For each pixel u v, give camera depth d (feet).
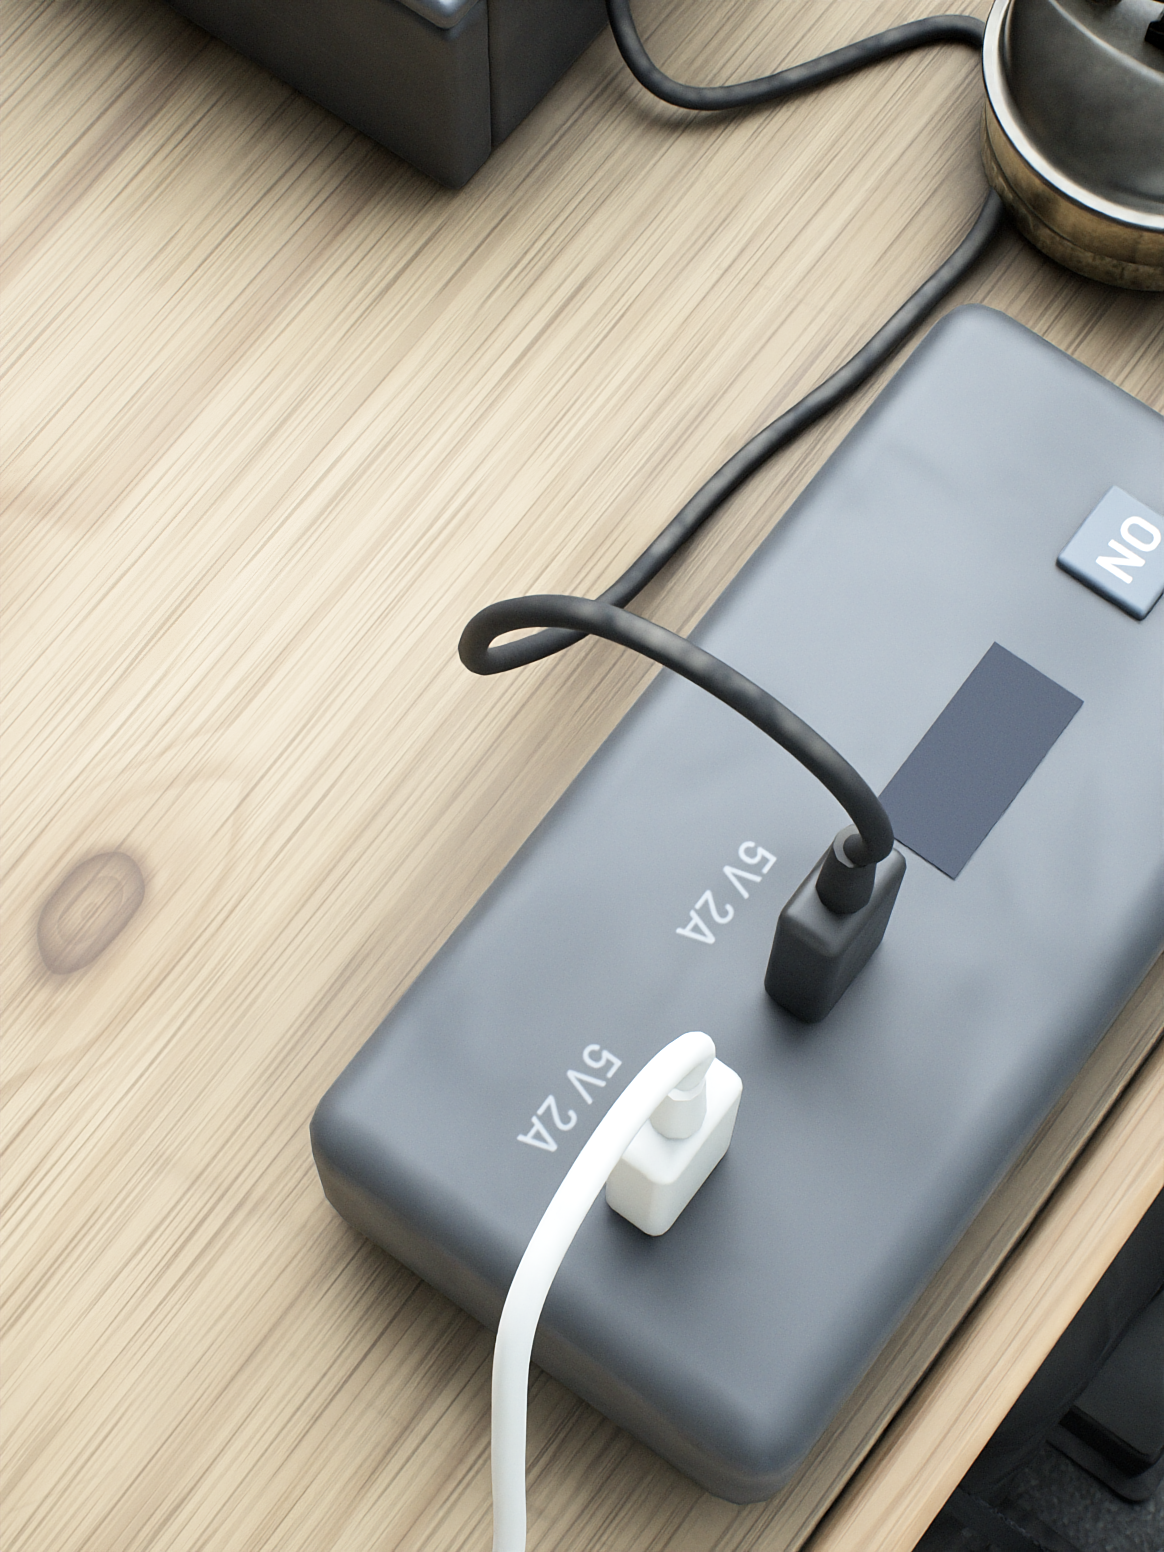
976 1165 1.234
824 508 1.334
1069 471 1.340
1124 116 1.437
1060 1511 3.686
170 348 1.506
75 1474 1.311
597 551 1.469
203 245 1.527
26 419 1.491
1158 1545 3.672
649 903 1.268
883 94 1.562
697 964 1.258
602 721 1.437
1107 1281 2.568
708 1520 1.306
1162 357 1.509
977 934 1.264
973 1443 1.320
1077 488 1.337
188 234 1.529
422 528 1.472
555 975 1.256
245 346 1.507
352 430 1.491
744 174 1.544
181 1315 1.336
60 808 1.420
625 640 1.063
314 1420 1.320
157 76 1.562
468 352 1.506
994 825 1.281
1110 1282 2.573
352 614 1.456
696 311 1.516
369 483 1.481
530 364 1.504
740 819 1.281
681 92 1.533
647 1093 1.017
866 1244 1.217
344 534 1.471
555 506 1.477
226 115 1.554
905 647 1.310
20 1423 1.318
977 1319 1.339
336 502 1.477
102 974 1.391
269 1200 1.355
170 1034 1.381
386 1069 1.243
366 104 1.510
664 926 1.264
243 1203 1.354
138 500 1.476
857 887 1.139
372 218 1.533
